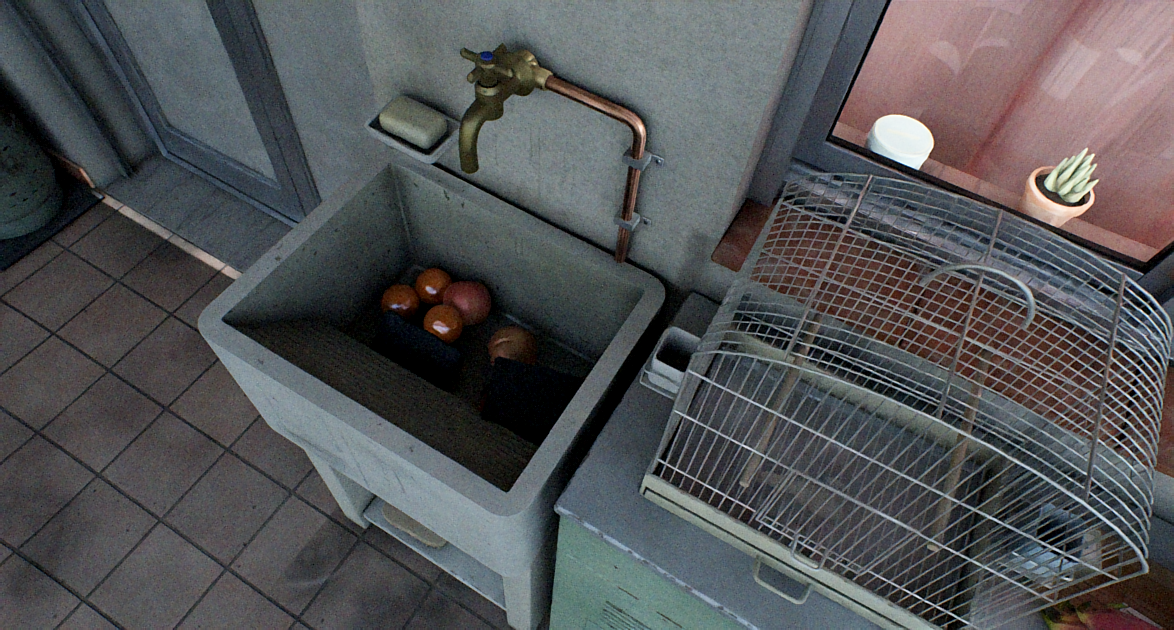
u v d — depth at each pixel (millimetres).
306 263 1079
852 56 858
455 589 1615
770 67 732
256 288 1009
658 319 1076
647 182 939
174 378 1860
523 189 1088
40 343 1896
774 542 785
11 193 1946
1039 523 773
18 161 1931
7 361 1862
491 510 851
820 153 976
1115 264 874
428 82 1028
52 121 1970
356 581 1615
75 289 1990
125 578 1594
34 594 1570
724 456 893
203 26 1671
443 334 1184
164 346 1909
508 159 1056
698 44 756
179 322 1950
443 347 1179
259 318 1043
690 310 1021
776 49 715
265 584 1602
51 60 1867
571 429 912
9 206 1961
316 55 1522
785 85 815
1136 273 869
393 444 889
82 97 1991
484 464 931
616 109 854
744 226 950
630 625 1075
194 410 1816
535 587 1265
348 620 1571
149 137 2213
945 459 906
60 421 1782
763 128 821
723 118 806
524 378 1109
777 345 996
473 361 1247
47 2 1839
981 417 932
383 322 1194
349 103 1585
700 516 833
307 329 1117
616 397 1067
